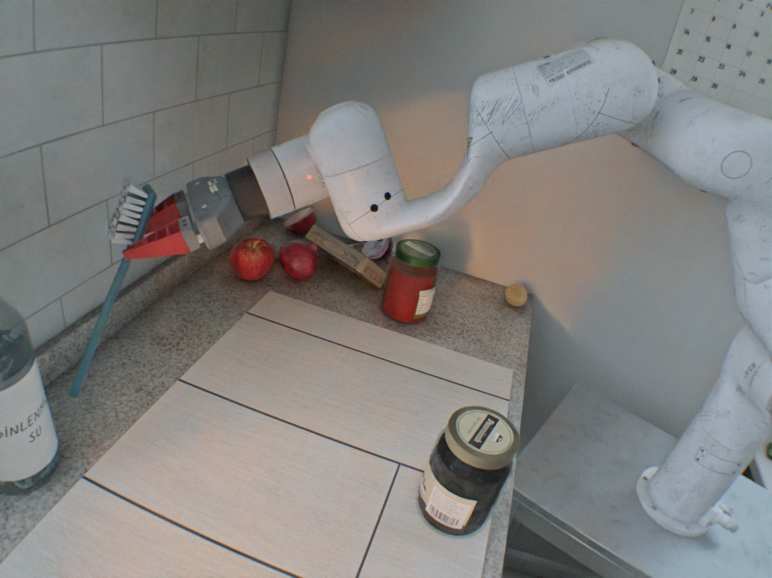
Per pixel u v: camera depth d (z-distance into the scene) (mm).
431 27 895
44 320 593
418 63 931
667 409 1113
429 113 969
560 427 801
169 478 539
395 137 1009
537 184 974
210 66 767
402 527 547
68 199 576
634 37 807
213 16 727
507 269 1071
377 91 976
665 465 676
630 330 1054
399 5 891
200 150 822
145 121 667
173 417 614
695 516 644
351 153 486
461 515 518
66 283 615
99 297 687
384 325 878
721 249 924
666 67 810
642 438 810
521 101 434
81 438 555
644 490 697
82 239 621
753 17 729
